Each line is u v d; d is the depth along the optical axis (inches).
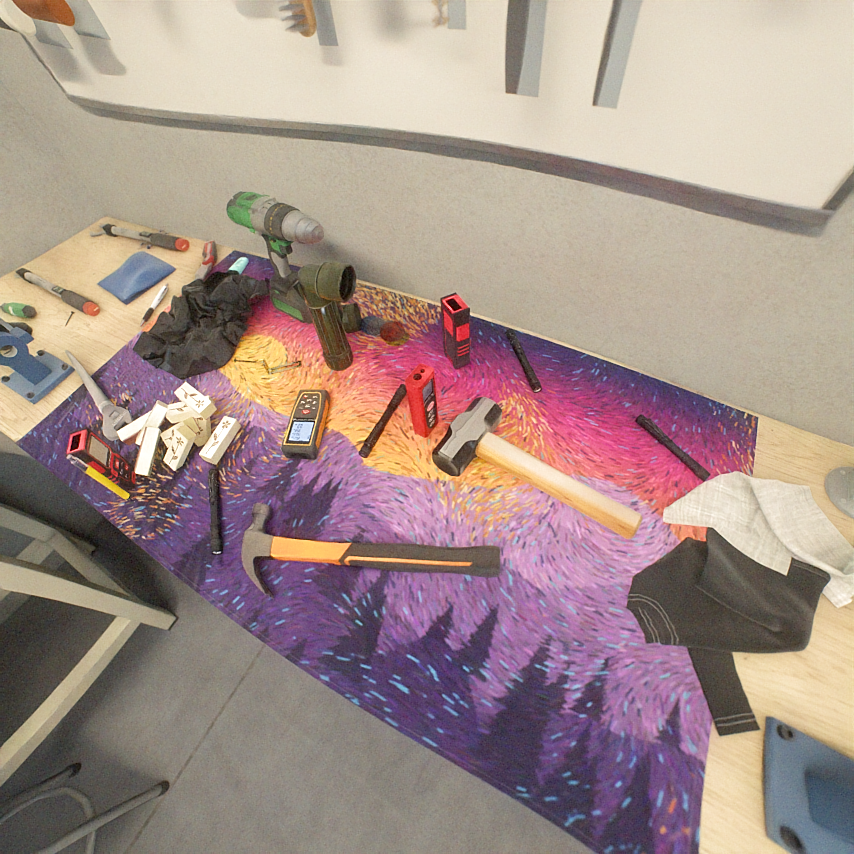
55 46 29.09
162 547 22.12
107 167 38.88
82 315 34.94
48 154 40.30
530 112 18.16
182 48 23.86
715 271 20.11
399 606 19.91
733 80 14.04
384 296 32.47
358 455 24.76
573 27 14.99
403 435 25.32
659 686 16.97
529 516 22.05
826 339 19.58
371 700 17.58
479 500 22.74
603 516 20.36
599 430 24.65
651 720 16.27
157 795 40.43
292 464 24.68
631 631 18.41
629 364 27.81
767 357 22.00
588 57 15.47
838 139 13.97
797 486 21.21
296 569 21.18
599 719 16.49
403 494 23.22
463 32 16.79
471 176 22.94
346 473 24.15
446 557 20.08
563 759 15.77
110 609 41.45
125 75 27.74
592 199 20.66
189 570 21.33
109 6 24.31
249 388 28.20
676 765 15.32
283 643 19.13
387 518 22.50
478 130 19.99
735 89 14.17
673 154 16.63
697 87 14.60
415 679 18.01
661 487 22.34
